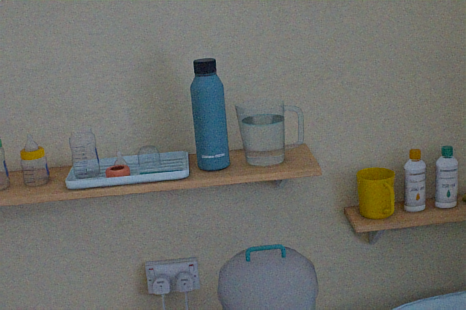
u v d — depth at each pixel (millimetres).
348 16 1726
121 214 1842
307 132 1811
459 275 1977
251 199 1856
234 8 1699
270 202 1863
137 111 1760
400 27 1744
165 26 1701
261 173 1606
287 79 1764
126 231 1858
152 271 1857
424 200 1804
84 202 1824
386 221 1763
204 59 1611
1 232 1833
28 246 1851
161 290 1854
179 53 1723
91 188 1597
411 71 1781
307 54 1748
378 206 1766
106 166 1737
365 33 1742
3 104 1729
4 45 1685
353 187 1867
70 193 1583
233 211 1863
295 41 1735
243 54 1736
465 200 1820
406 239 1928
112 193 1590
